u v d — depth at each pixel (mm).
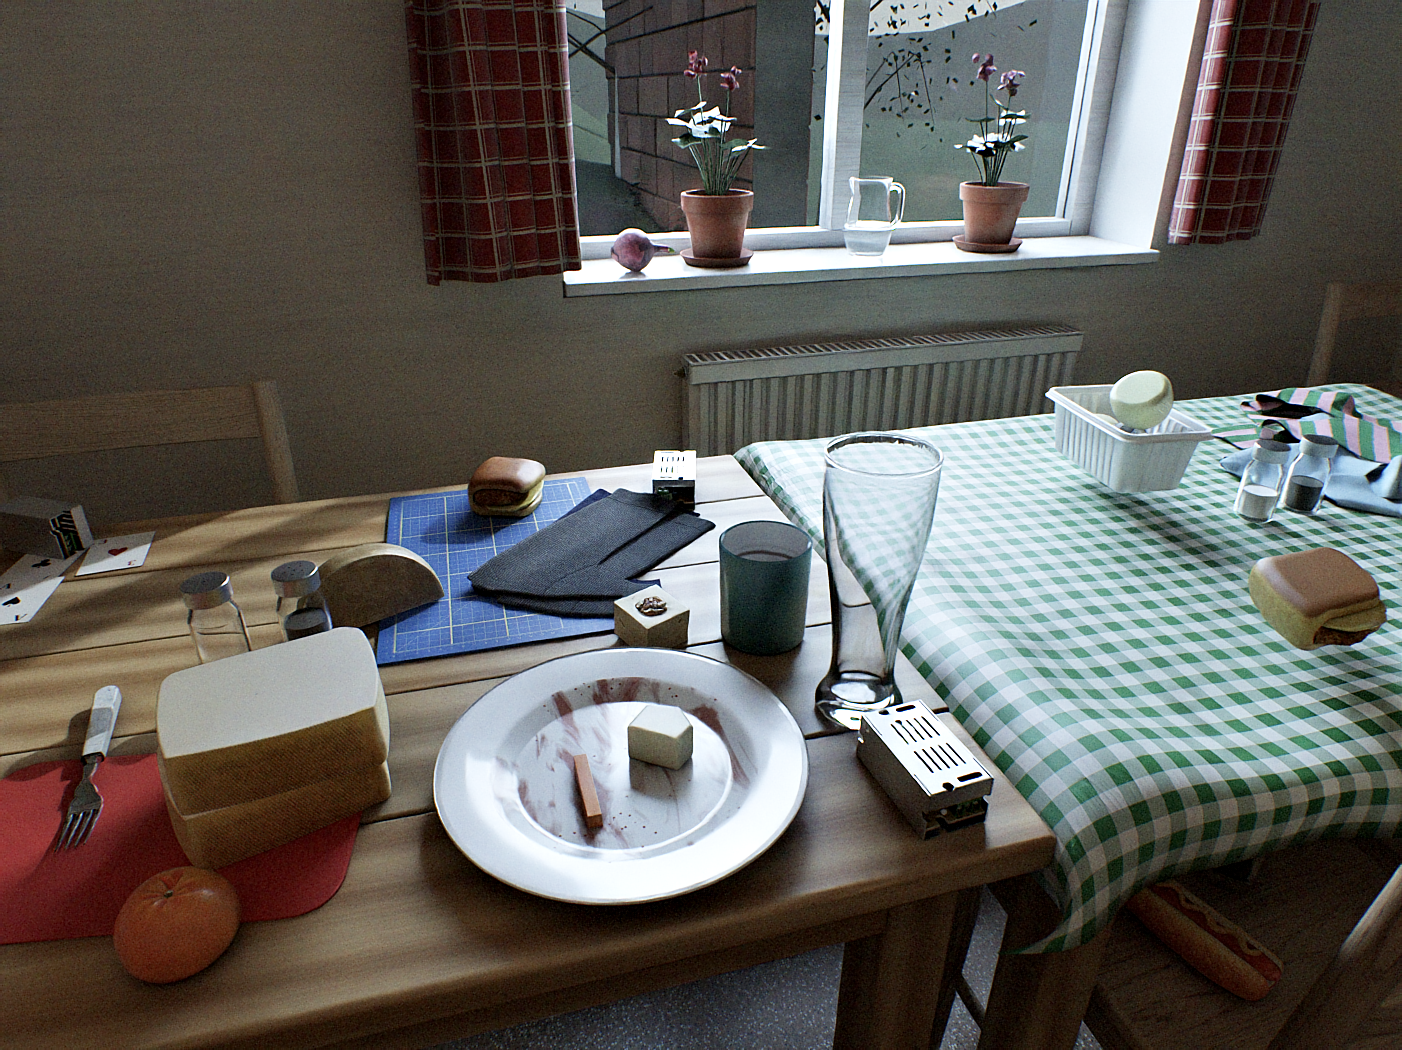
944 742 612
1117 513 1027
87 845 578
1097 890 571
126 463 1422
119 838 584
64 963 499
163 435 1120
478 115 1223
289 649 618
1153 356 1890
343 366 1451
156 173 1264
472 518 1021
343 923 526
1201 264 1822
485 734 654
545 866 541
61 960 501
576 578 872
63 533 943
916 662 769
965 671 731
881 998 677
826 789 627
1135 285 1800
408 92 1307
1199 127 1546
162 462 1437
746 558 812
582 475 1140
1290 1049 604
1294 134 1749
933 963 676
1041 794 618
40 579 899
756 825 570
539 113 1270
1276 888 894
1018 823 596
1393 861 975
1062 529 990
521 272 1354
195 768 526
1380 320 2025
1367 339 2039
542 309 1499
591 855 558
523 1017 575
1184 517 1016
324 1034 480
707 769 636
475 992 497
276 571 734
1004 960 789
